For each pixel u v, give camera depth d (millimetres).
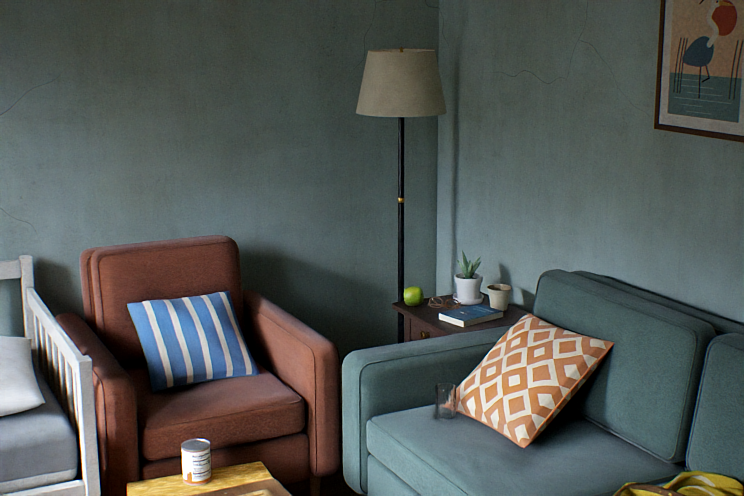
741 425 2778
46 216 3955
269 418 3512
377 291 4645
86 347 3542
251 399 3540
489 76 4216
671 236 3380
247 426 3482
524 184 4077
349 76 4386
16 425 3171
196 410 3449
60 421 3199
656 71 3363
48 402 3350
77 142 3952
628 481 2945
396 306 4103
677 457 2996
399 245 4374
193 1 4040
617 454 3089
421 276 4730
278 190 4346
